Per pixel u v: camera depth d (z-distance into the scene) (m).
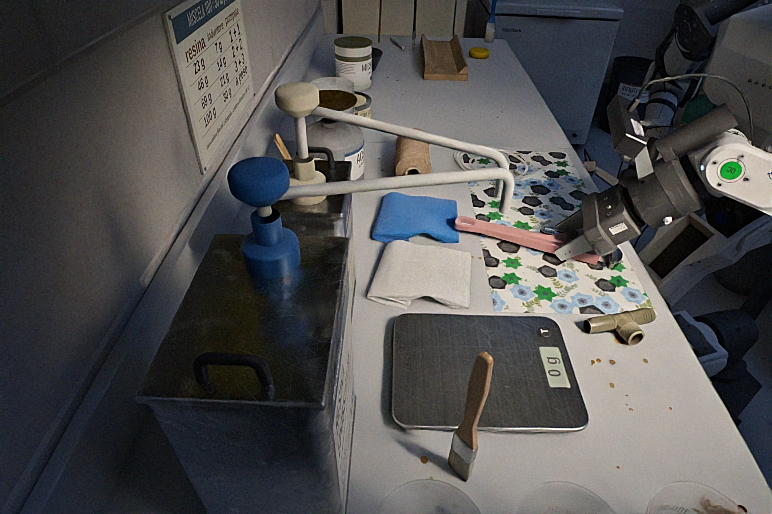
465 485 0.479
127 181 0.521
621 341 0.633
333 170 0.566
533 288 0.709
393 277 0.693
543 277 0.729
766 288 1.733
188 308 0.338
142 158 0.551
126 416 0.488
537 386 0.553
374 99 1.269
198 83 0.682
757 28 0.827
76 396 0.440
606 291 0.707
